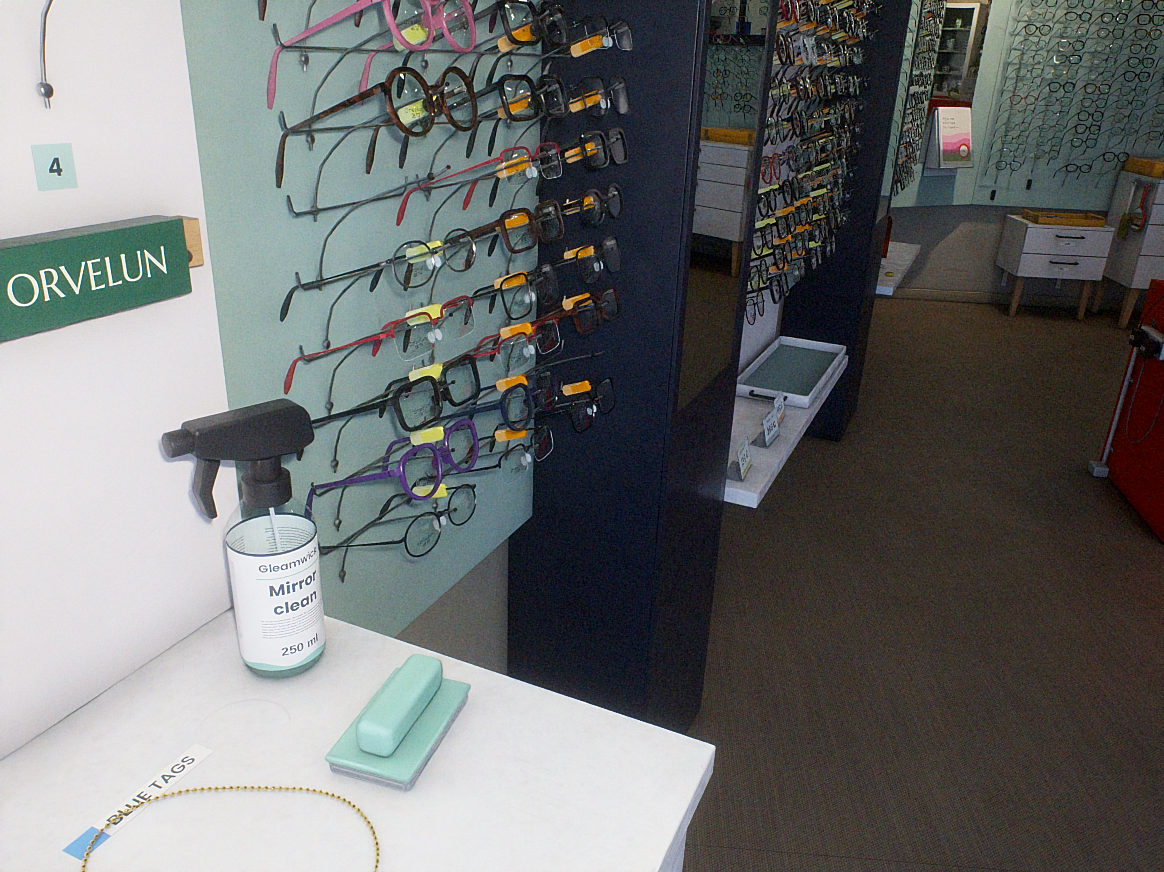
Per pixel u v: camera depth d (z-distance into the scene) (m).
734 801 1.625
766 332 2.476
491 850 0.540
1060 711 1.890
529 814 0.567
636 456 1.310
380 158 0.910
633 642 1.426
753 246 1.611
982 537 2.583
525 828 0.557
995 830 1.586
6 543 0.564
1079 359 4.242
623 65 1.129
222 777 0.585
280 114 0.714
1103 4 4.554
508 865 0.531
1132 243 4.671
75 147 0.554
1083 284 4.861
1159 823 1.616
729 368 1.517
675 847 0.568
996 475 2.984
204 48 0.692
